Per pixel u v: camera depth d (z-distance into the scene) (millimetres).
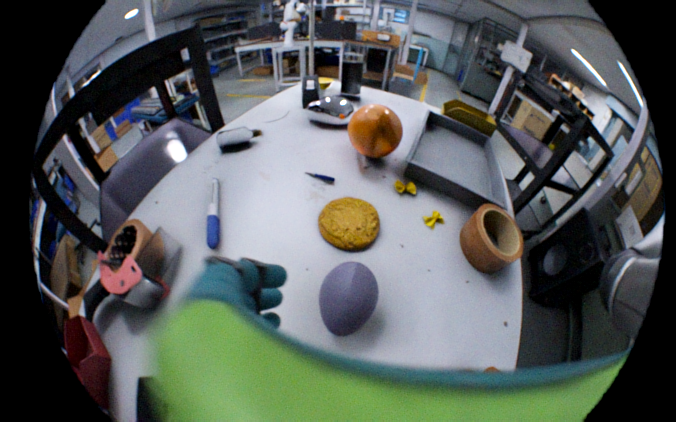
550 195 1285
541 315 761
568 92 1637
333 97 386
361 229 250
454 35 4092
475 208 298
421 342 173
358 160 351
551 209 1235
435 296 208
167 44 194
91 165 321
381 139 281
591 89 1241
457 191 296
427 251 247
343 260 233
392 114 276
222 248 225
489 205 245
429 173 301
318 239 248
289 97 538
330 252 238
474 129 432
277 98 534
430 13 3817
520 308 188
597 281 394
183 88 2104
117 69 118
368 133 279
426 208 293
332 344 171
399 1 3608
